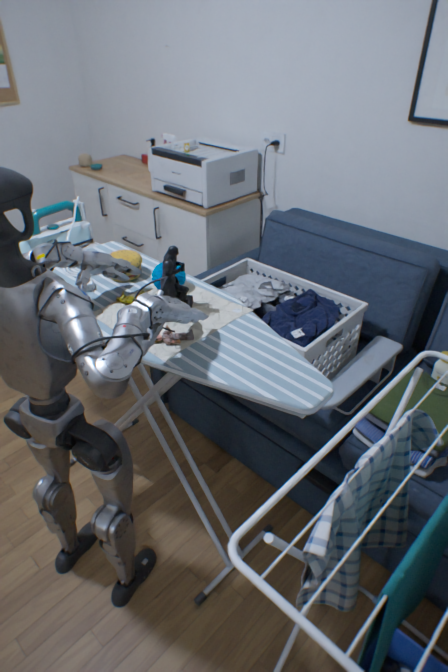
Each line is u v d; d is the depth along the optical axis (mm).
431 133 1719
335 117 1954
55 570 1558
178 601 1472
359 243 1806
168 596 1485
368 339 1891
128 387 2341
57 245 1113
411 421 829
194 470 1550
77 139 3231
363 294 1815
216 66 2277
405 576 590
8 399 2271
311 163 2125
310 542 682
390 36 1685
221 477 1875
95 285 1343
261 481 1857
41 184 3170
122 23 2612
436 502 1300
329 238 1866
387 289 1746
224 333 1132
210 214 2169
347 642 1372
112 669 1319
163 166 2249
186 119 2564
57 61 2940
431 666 1205
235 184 2231
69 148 3214
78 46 2973
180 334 1111
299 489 1704
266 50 2053
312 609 1449
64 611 1449
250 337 1117
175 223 2343
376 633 821
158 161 2260
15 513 1741
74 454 1122
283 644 1368
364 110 1857
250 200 2349
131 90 2786
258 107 2203
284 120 2133
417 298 1687
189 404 2027
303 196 2230
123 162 2908
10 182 822
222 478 1871
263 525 1694
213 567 1564
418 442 925
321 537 673
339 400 1469
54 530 1459
